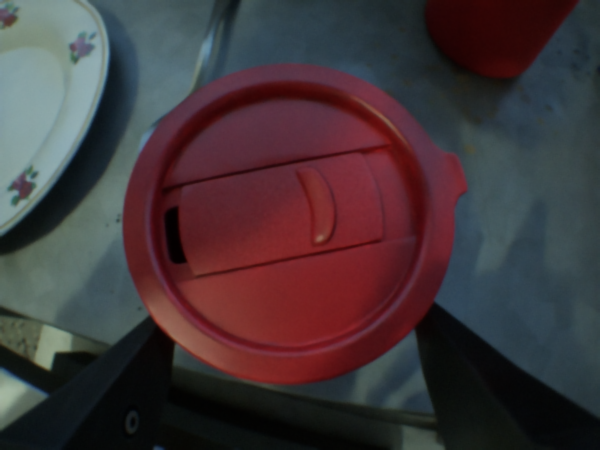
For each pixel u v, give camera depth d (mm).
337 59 216
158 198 89
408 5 226
